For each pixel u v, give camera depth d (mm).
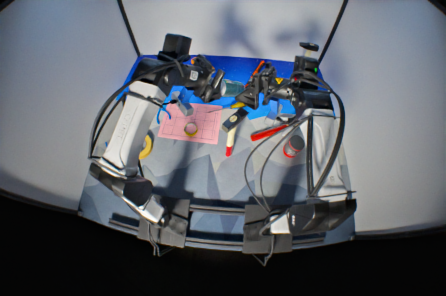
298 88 394
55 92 542
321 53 1070
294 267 1000
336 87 922
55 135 548
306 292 860
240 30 1022
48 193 478
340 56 870
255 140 836
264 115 931
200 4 899
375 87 593
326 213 230
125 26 997
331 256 1007
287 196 697
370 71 623
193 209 650
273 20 939
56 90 546
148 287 912
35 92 442
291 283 924
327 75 1030
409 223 309
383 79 542
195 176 757
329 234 582
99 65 812
